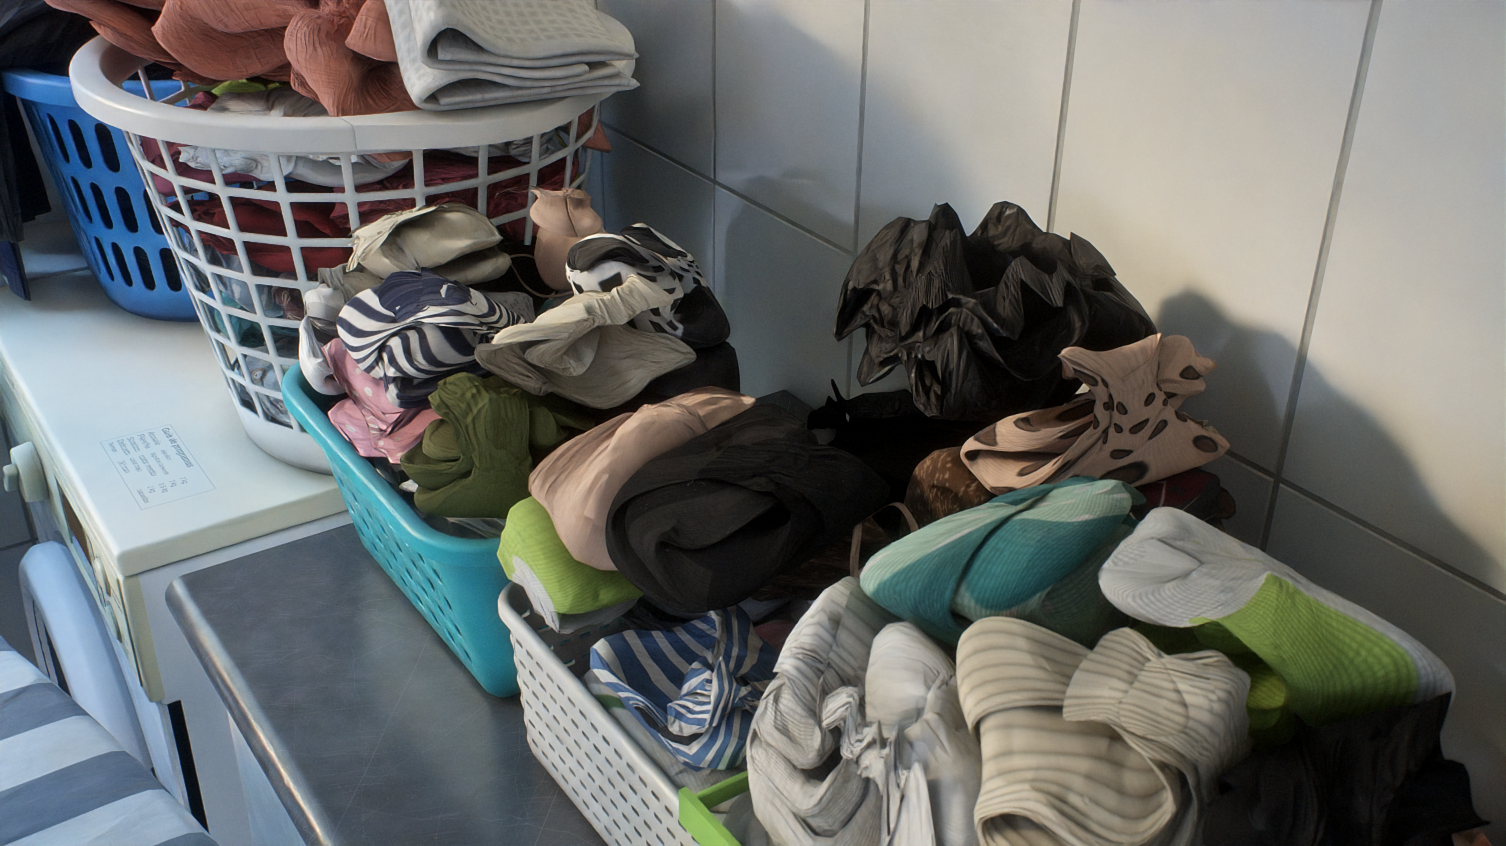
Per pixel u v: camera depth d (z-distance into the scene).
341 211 1.107
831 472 0.735
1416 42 0.742
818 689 0.595
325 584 1.043
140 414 1.346
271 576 1.051
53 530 1.553
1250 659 0.590
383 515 0.882
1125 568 0.572
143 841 0.901
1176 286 0.912
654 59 1.352
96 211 1.454
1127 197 0.926
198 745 1.261
